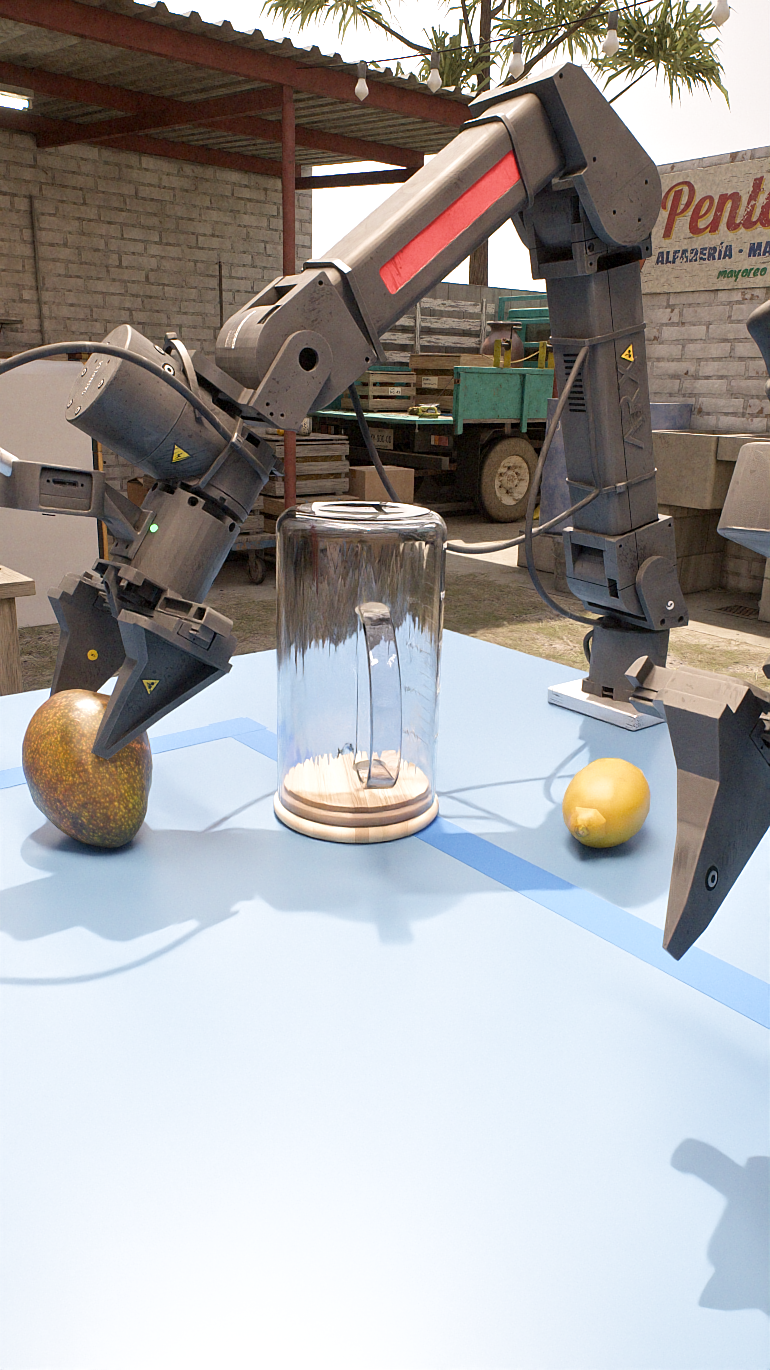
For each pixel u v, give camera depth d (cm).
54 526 431.9
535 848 58.3
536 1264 31.2
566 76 60.3
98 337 726.6
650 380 574.3
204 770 68.3
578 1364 28.1
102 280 718.9
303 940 48.2
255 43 433.1
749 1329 29.3
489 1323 29.2
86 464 434.3
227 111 495.5
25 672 369.4
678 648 428.9
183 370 55.4
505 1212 33.0
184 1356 28.1
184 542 56.6
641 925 50.4
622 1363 28.2
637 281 69.3
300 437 547.8
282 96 460.1
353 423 810.2
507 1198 33.6
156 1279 30.3
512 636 439.6
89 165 694.6
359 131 624.1
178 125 536.8
